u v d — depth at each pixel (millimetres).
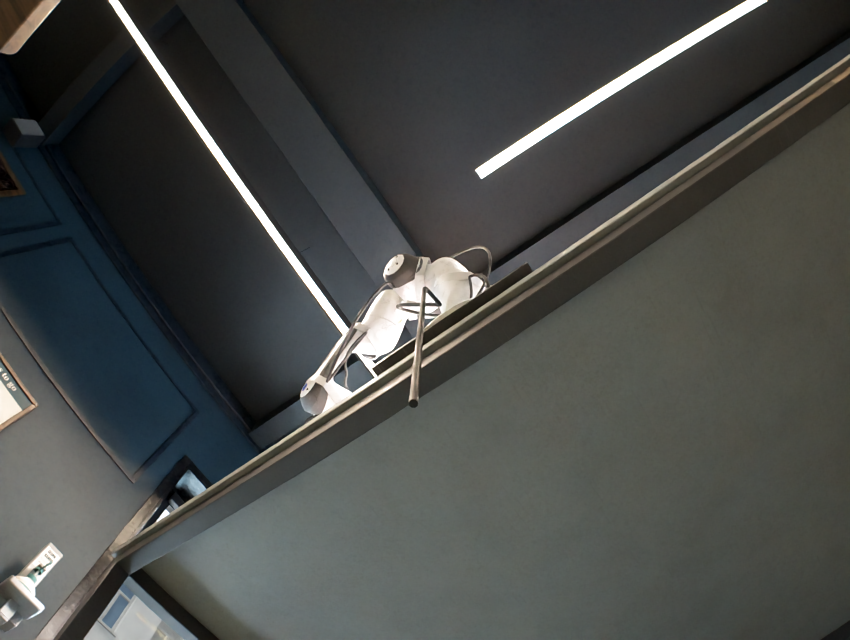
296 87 2413
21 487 1564
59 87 2678
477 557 834
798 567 843
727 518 803
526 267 724
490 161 2402
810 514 801
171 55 2629
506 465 776
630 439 757
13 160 2365
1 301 1901
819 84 581
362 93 2690
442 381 696
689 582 850
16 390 1759
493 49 2591
